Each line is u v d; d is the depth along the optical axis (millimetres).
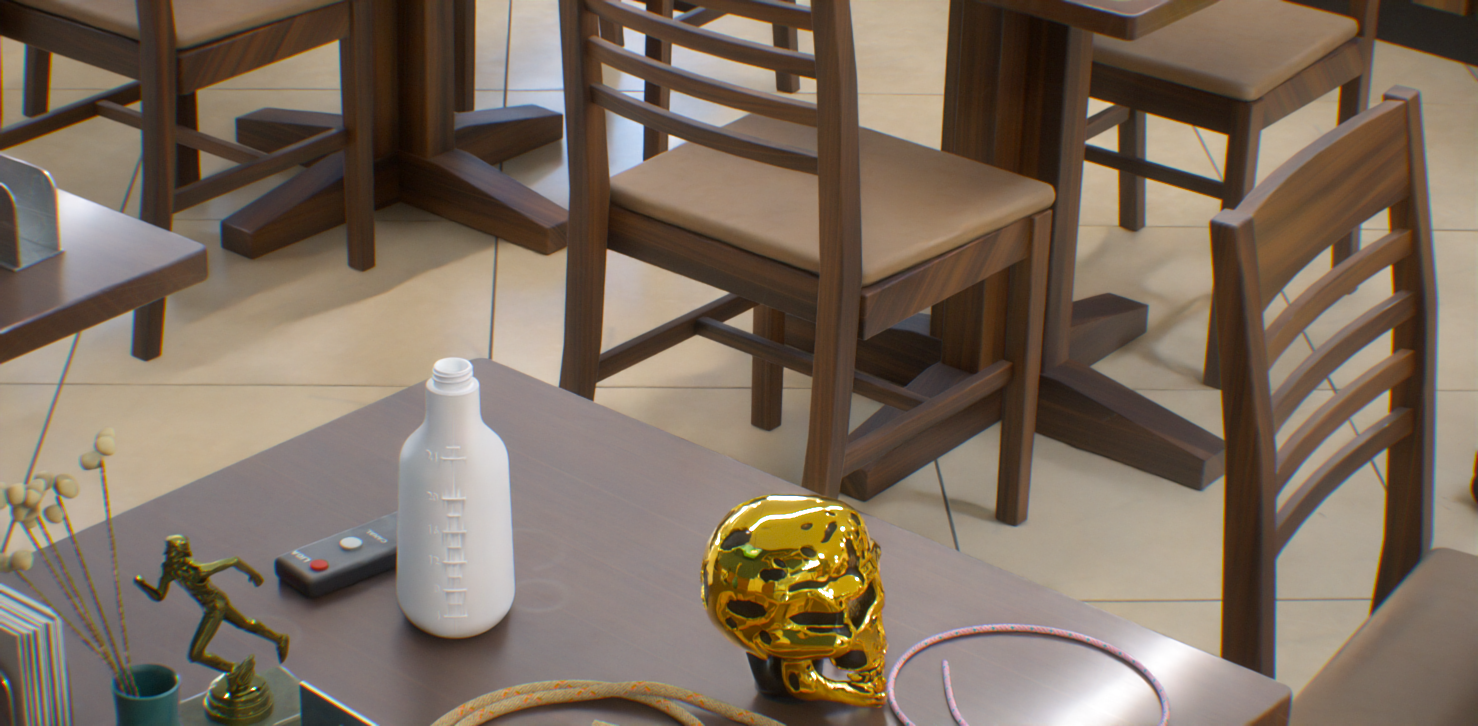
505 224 4590
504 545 2026
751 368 4210
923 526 3796
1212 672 2024
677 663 2016
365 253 4468
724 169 3643
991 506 3851
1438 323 4426
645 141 4900
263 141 4903
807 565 1899
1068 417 4003
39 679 1841
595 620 2065
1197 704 1985
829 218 3311
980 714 1967
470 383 1973
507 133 4891
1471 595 2724
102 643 1728
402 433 2319
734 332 3776
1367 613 3620
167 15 4009
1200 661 2037
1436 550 2803
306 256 4526
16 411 4013
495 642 2034
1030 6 3398
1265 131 5153
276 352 4210
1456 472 3976
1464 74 5473
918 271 3451
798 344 4267
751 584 1906
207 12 4138
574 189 3564
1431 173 4997
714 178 3615
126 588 2083
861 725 1951
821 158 3283
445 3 4592
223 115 5070
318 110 5103
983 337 3982
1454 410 4153
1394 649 2631
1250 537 2452
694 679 1998
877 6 5707
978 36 3824
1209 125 4063
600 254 3602
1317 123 5199
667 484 2254
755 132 3762
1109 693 1996
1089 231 4709
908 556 2163
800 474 3918
